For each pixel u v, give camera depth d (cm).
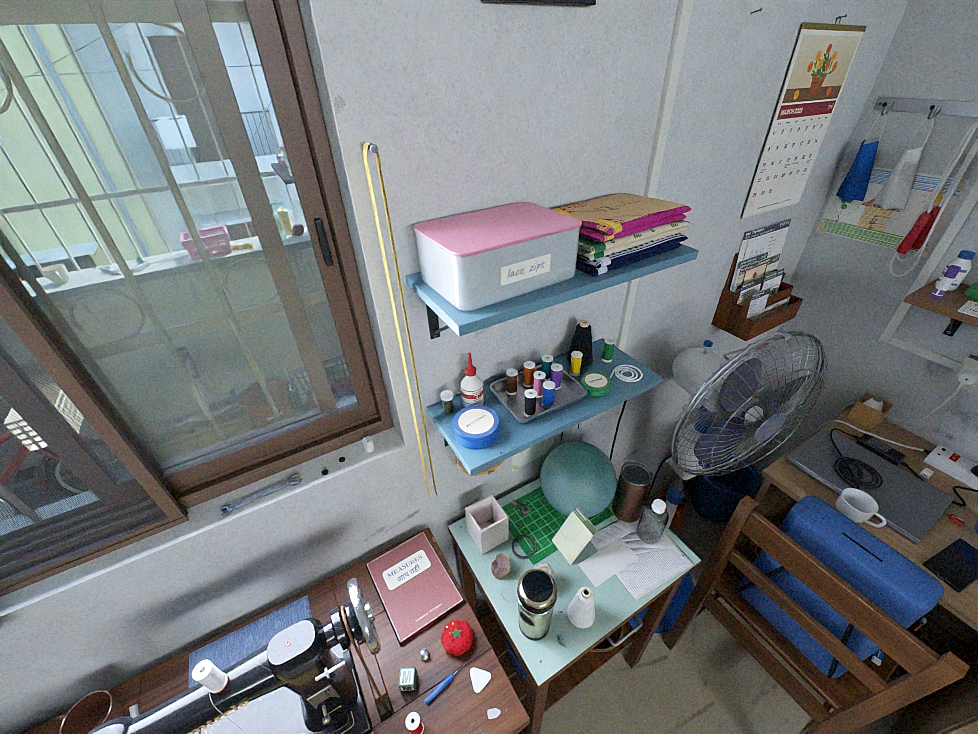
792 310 132.1
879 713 83.5
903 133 111.4
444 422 83.6
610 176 81.9
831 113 108.3
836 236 132.5
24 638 67.3
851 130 119.4
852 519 102.7
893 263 122.3
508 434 80.5
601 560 102.2
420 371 82.1
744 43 82.2
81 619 71.0
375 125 56.3
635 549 104.4
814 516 96.0
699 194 98.6
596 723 131.9
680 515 178.8
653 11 68.6
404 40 53.0
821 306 142.8
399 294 71.2
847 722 92.1
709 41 77.6
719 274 121.6
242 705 60.8
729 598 119.5
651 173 85.7
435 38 54.6
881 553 88.2
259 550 84.1
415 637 86.0
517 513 113.4
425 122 59.3
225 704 59.3
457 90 59.3
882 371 133.3
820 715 99.8
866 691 100.5
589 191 81.1
